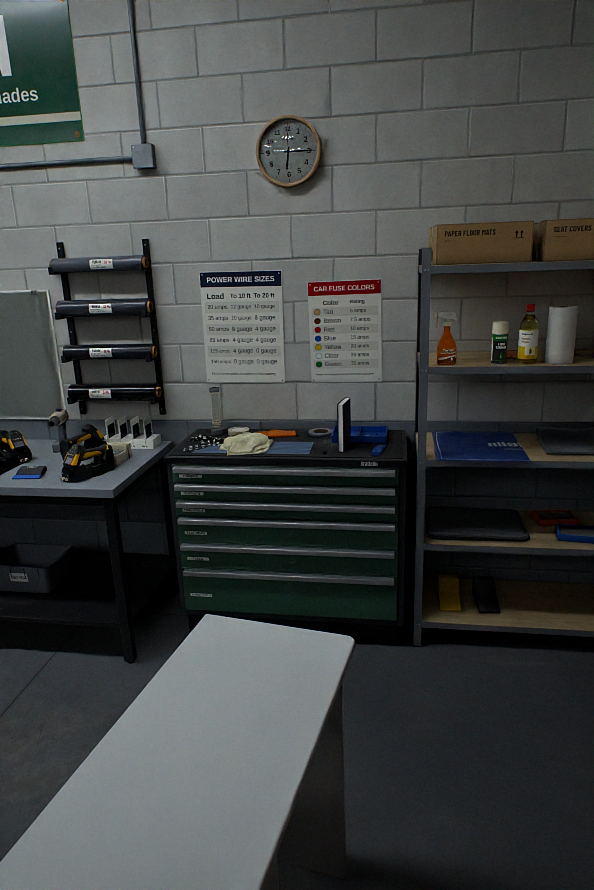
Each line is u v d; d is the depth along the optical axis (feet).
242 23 8.907
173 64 9.205
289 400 10.449
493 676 9.013
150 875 3.350
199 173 9.601
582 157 8.747
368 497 8.924
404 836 6.569
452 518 9.931
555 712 8.263
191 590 9.847
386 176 9.207
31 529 12.007
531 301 9.407
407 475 10.518
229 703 4.640
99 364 10.785
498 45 8.509
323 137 9.183
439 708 8.413
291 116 9.029
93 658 9.762
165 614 10.925
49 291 10.535
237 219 9.715
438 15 8.513
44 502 8.985
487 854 6.339
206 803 3.785
